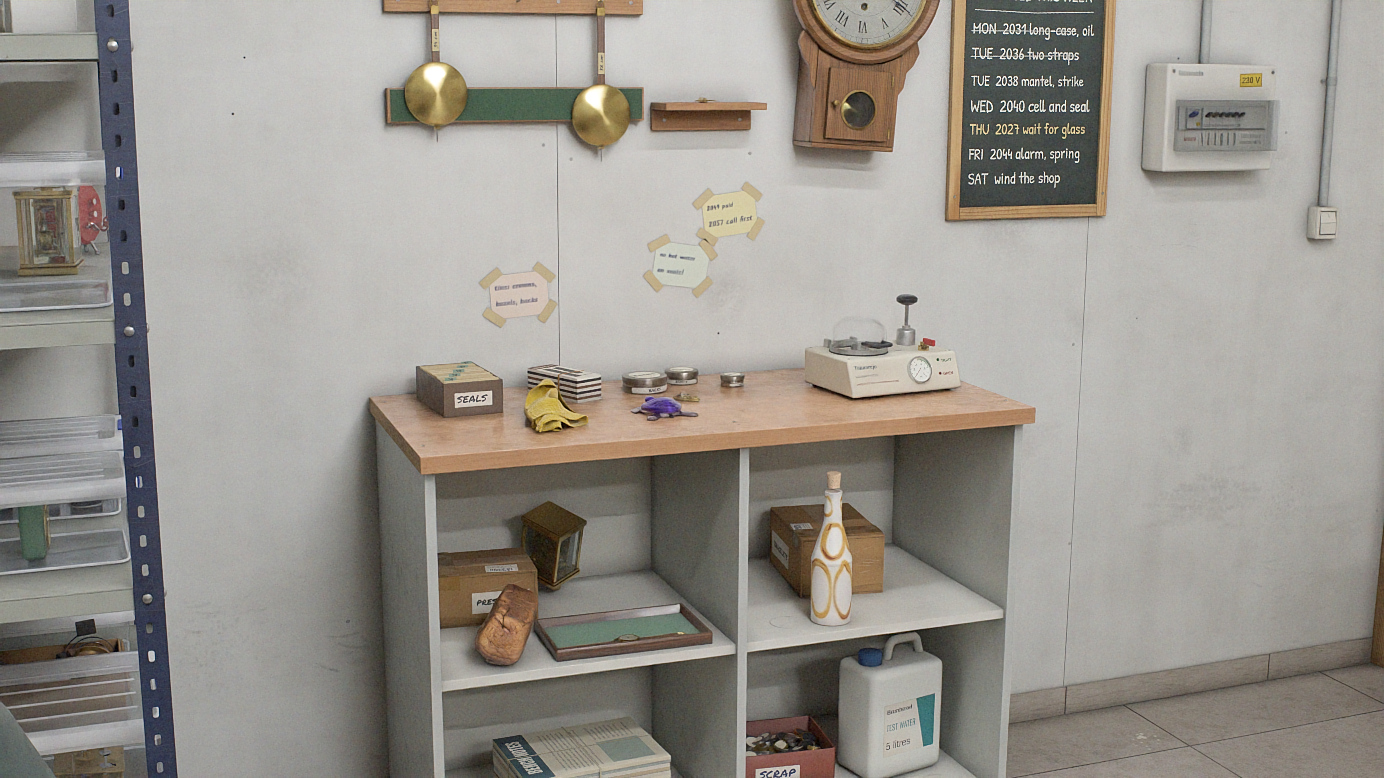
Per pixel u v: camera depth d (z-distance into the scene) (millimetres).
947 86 3366
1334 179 3771
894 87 3220
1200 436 3770
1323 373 3868
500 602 2797
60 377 2854
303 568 3076
